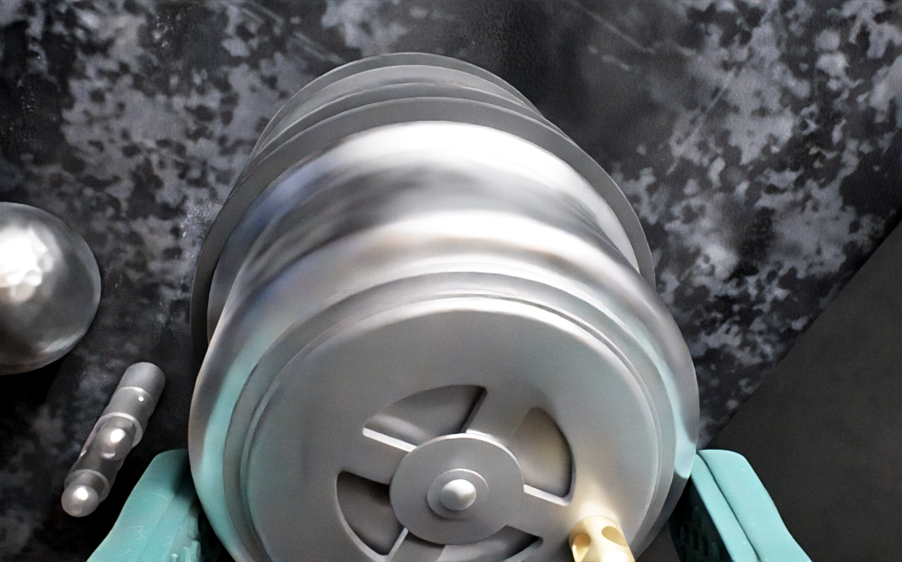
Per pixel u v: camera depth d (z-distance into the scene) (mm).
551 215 112
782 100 217
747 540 109
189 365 232
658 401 111
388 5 199
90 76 199
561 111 213
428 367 103
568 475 115
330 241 105
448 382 104
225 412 110
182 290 223
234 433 108
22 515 247
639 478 113
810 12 209
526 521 114
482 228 104
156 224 215
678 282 235
